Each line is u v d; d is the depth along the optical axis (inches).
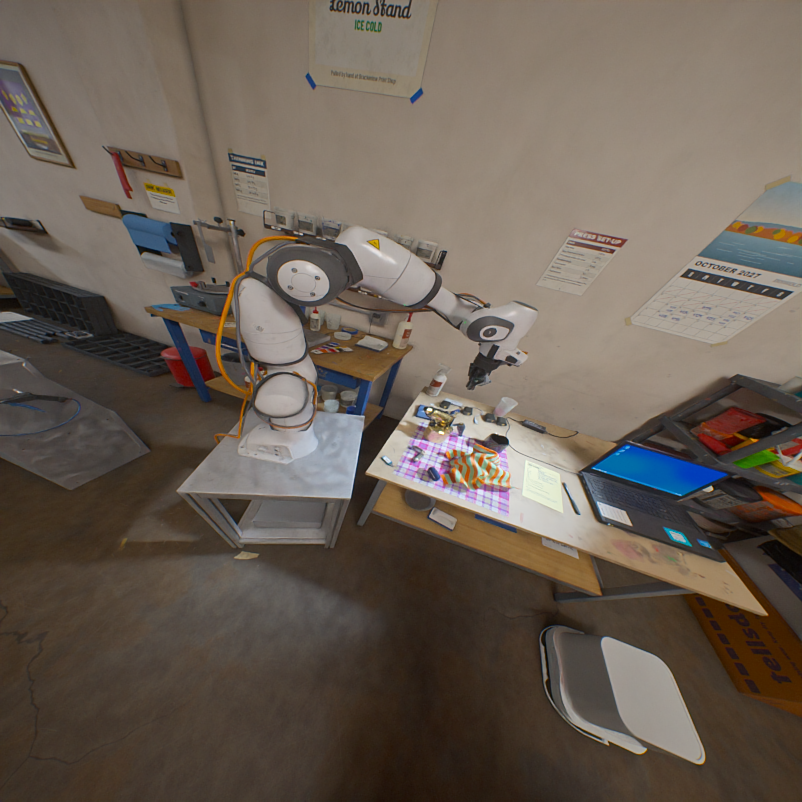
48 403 35.49
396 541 47.46
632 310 43.45
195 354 68.65
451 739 29.01
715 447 41.49
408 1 29.83
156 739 25.32
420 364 64.45
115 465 48.38
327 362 43.49
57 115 50.43
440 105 34.51
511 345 24.02
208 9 35.01
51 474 40.05
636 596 33.58
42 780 22.53
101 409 41.58
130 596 33.81
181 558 38.53
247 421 32.75
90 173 56.62
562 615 42.37
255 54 36.54
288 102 38.91
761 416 42.58
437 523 41.26
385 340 59.91
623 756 30.51
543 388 58.52
